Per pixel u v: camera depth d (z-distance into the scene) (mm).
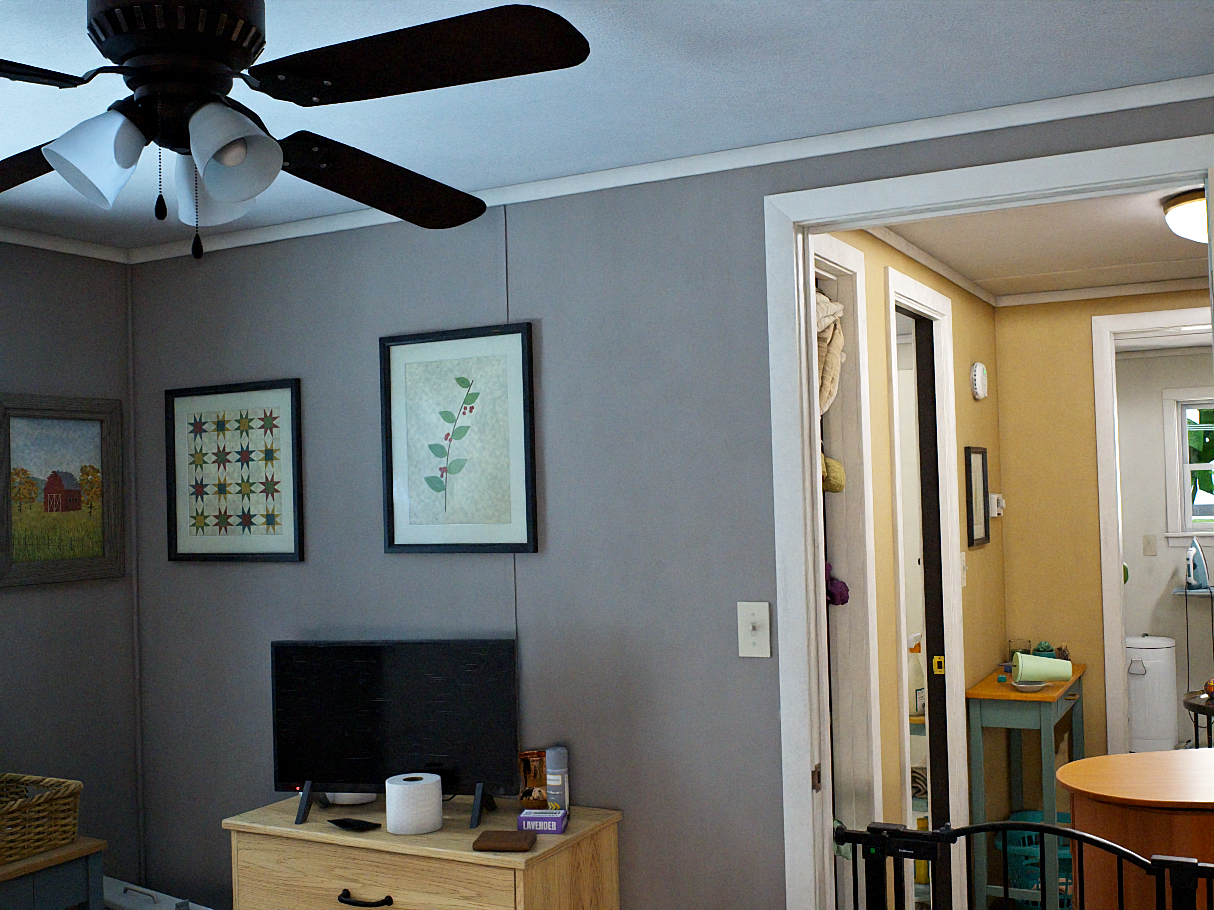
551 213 2858
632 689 2751
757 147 2615
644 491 2742
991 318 4815
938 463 4085
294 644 2782
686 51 2046
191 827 3364
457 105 2296
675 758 2701
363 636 3097
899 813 3429
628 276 2765
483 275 2942
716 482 2663
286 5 1803
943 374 4083
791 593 2568
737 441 2642
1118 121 2296
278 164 1624
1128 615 7137
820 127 2504
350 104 2270
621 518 2767
